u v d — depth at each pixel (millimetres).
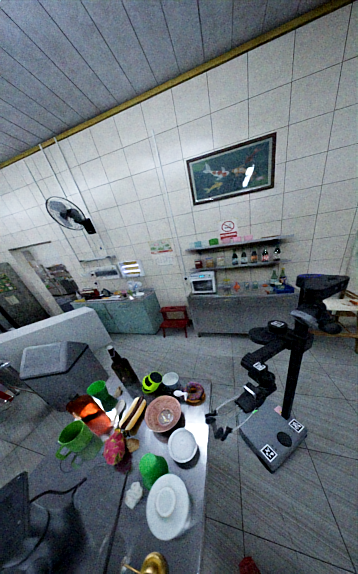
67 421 1311
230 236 1822
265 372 571
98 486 487
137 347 2199
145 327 2357
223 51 1163
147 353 2038
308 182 1437
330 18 1019
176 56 1152
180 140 1498
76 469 534
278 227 1668
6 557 306
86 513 438
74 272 2694
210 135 1431
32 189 2104
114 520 420
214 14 967
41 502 471
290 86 1191
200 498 435
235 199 1632
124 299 2208
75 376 1250
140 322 2327
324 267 1758
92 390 776
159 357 1929
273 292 1661
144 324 2328
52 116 1476
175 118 1429
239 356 1755
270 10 985
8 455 1129
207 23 1002
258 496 794
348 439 955
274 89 1216
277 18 1027
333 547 642
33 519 399
